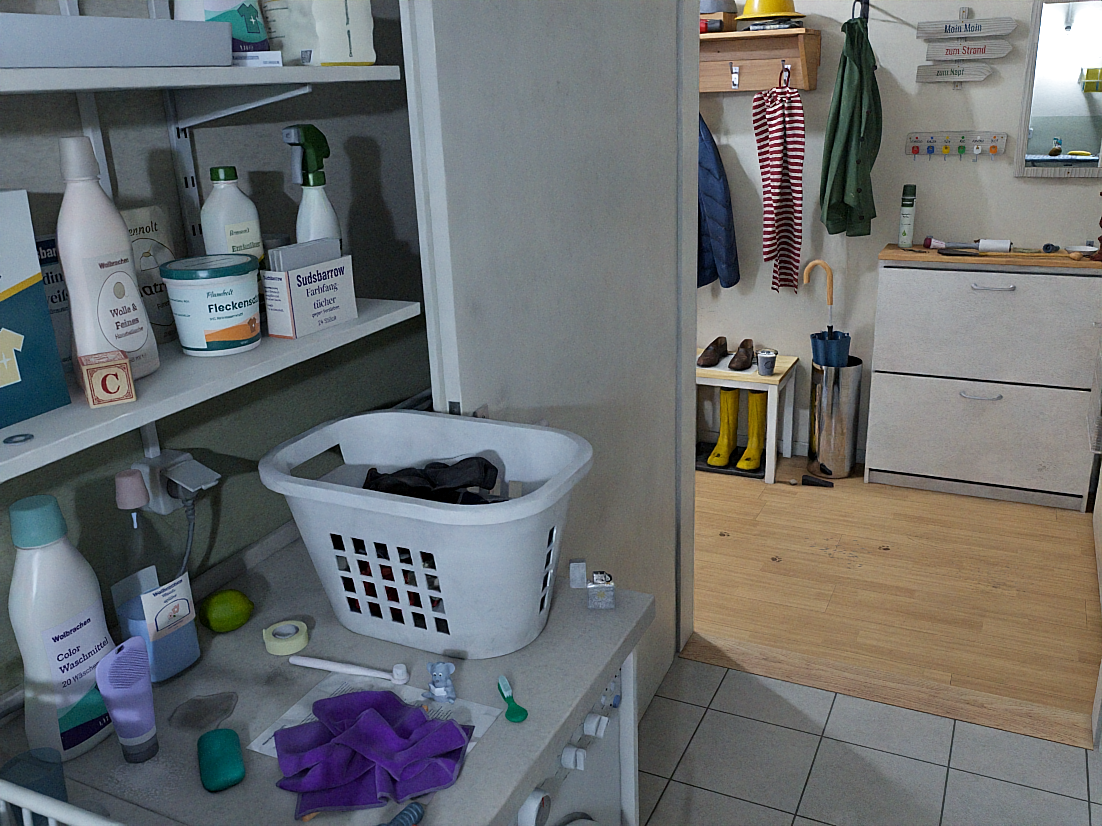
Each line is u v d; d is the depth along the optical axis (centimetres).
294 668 121.8
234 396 142.8
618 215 198.1
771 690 261.7
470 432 136.6
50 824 72.0
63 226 97.2
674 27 219.3
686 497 268.6
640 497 230.9
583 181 179.3
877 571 321.4
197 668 122.6
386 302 138.3
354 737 101.7
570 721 111.8
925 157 363.1
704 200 377.8
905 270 356.2
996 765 230.1
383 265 172.6
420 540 114.5
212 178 121.9
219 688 118.3
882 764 232.1
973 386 358.5
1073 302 335.1
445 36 130.2
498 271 151.4
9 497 111.9
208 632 130.8
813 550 337.3
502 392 157.0
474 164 141.0
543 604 132.7
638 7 196.7
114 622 127.5
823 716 250.2
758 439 409.9
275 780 102.1
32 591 101.0
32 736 105.0
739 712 253.2
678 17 224.6
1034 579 312.4
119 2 117.8
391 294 175.7
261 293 127.9
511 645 122.2
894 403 373.3
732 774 230.8
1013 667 267.3
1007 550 331.8
